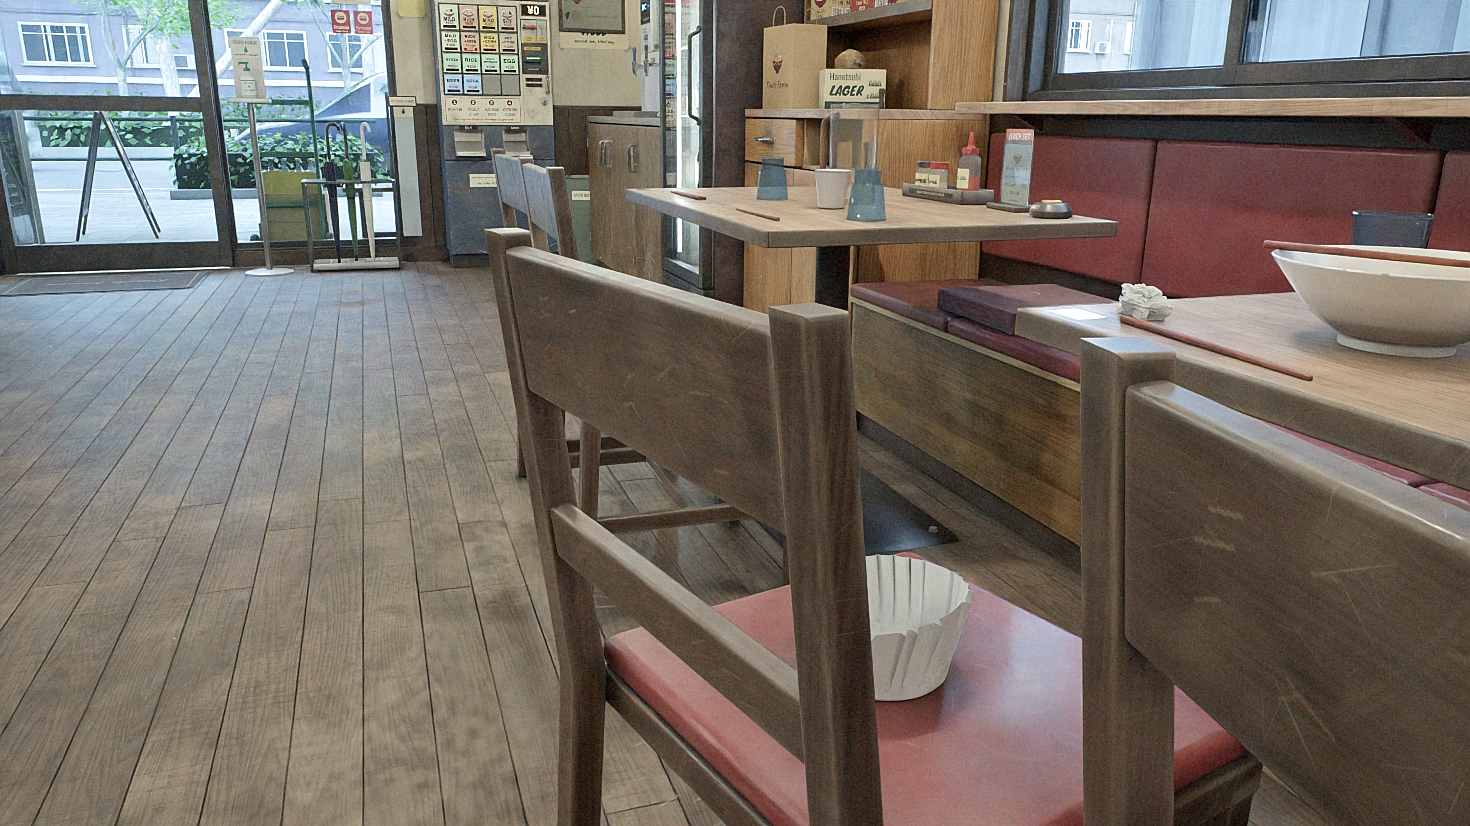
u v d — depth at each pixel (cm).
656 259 457.5
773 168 351.7
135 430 295.6
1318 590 29.9
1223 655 35.3
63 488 250.2
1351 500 28.1
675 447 59.9
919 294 274.5
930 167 238.4
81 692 163.3
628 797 139.7
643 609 71.0
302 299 501.3
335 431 296.8
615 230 530.1
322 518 233.6
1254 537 32.5
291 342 409.0
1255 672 33.6
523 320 75.7
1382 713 28.1
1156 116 238.0
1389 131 182.5
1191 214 223.4
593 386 67.9
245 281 551.5
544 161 603.3
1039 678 84.6
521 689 165.5
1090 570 43.6
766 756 74.0
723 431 54.5
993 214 203.0
